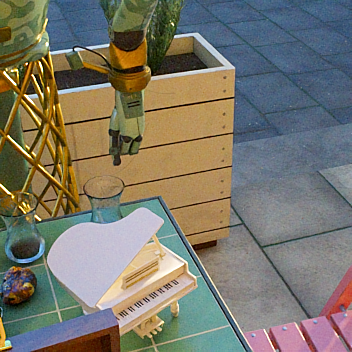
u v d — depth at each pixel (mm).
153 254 764
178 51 1918
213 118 1750
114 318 550
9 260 877
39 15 944
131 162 1740
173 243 904
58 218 959
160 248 737
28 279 804
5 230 936
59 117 1111
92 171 1715
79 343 593
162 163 1774
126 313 695
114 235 723
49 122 1050
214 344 741
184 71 1805
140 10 841
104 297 692
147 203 989
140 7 835
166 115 1698
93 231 739
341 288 1158
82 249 731
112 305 681
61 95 1573
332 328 1101
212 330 760
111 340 554
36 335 533
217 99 1723
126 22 871
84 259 722
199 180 1845
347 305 1175
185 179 1827
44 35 1034
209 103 1721
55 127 1064
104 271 701
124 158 1726
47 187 1378
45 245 904
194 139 1765
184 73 1663
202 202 1890
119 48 923
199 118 1736
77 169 1697
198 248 2022
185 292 734
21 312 791
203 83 1683
